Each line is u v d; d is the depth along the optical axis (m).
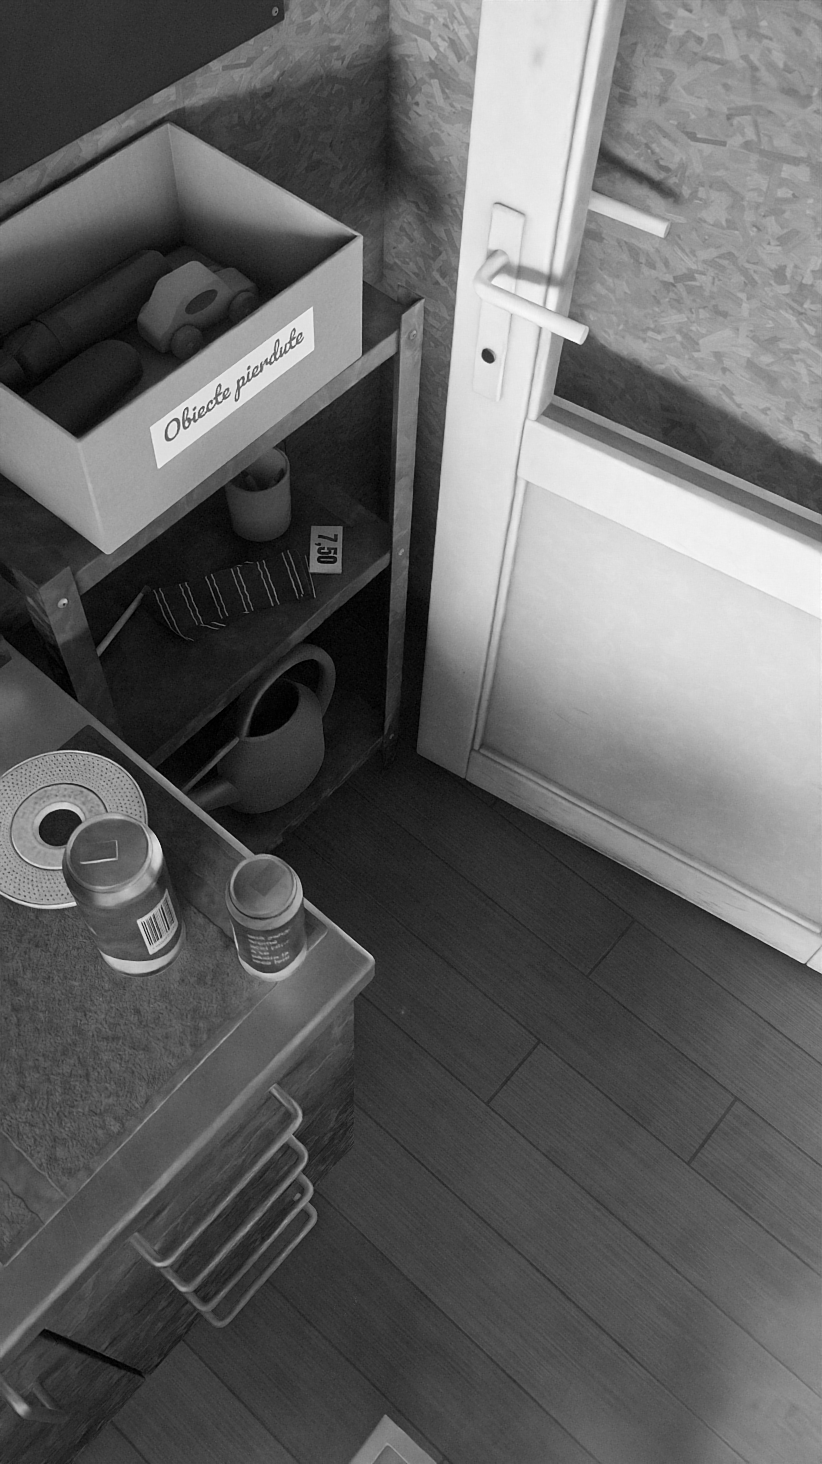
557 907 1.937
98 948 0.914
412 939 1.902
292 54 1.275
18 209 1.126
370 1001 1.850
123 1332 1.187
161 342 1.185
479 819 2.011
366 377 1.773
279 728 1.741
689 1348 1.624
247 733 1.731
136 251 1.250
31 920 0.963
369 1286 1.650
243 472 1.519
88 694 1.203
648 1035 1.837
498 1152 1.744
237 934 0.873
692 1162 1.745
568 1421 1.577
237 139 1.287
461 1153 1.742
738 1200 1.721
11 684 1.078
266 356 1.098
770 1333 1.636
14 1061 0.907
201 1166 1.030
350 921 1.914
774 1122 1.777
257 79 1.258
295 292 1.077
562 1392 1.593
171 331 1.184
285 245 1.186
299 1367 1.598
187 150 1.190
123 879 0.805
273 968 0.908
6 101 1.034
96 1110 0.891
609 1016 1.850
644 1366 1.612
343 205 1.492
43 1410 0.956
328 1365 1.601
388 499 2.008
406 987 1.863
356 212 1.521
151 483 1.076
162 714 1.417
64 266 1.186
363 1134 1.751
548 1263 1.672
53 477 1.052
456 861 1.971
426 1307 1.639
